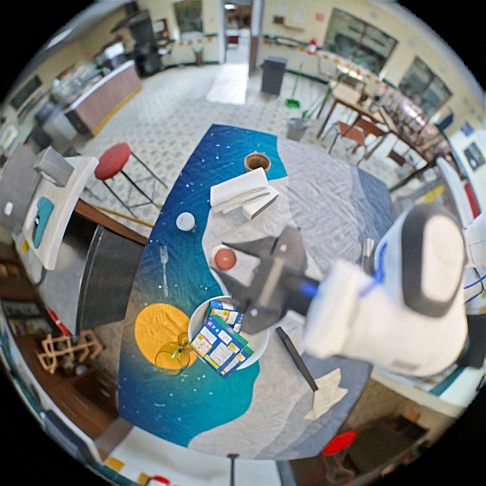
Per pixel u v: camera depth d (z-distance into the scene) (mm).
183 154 1678
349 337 101
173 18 1101
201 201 670
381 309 95
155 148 1709
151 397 412
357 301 94
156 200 1501
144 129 1835
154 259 593
